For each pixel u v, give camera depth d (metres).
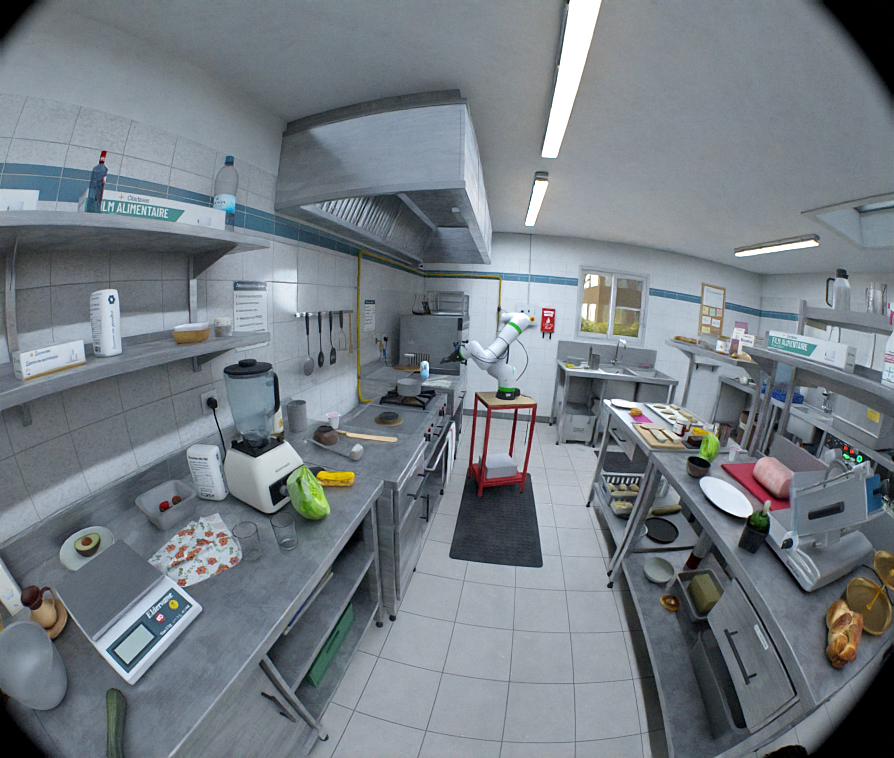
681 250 2.906
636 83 0.685
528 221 2.767
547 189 2.038
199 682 0.271
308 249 1.580
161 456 0.815
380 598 1.168
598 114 0.974
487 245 2.515
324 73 0.828
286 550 0.667
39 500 0.349
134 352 0.571
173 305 0.838
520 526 2.006
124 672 0.195
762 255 2.009
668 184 1.441
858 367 0.398
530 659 1.012
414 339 2.942
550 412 3.959
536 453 3.144
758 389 1.048
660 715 0.534
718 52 0.335
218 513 0.750
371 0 0.477
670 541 1.365
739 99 0.477
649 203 1.848
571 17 0.433
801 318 0.766
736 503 0.728
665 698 0.502
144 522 0.618
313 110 1.091
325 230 1.709
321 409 1.896
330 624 0.733
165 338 0.809
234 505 0.803
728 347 1.202
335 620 0.758
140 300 0.706
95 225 0.353
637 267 3.287
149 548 0.537
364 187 1.138
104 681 0.160
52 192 0.319
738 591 0.444
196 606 0.412
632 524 1.361
